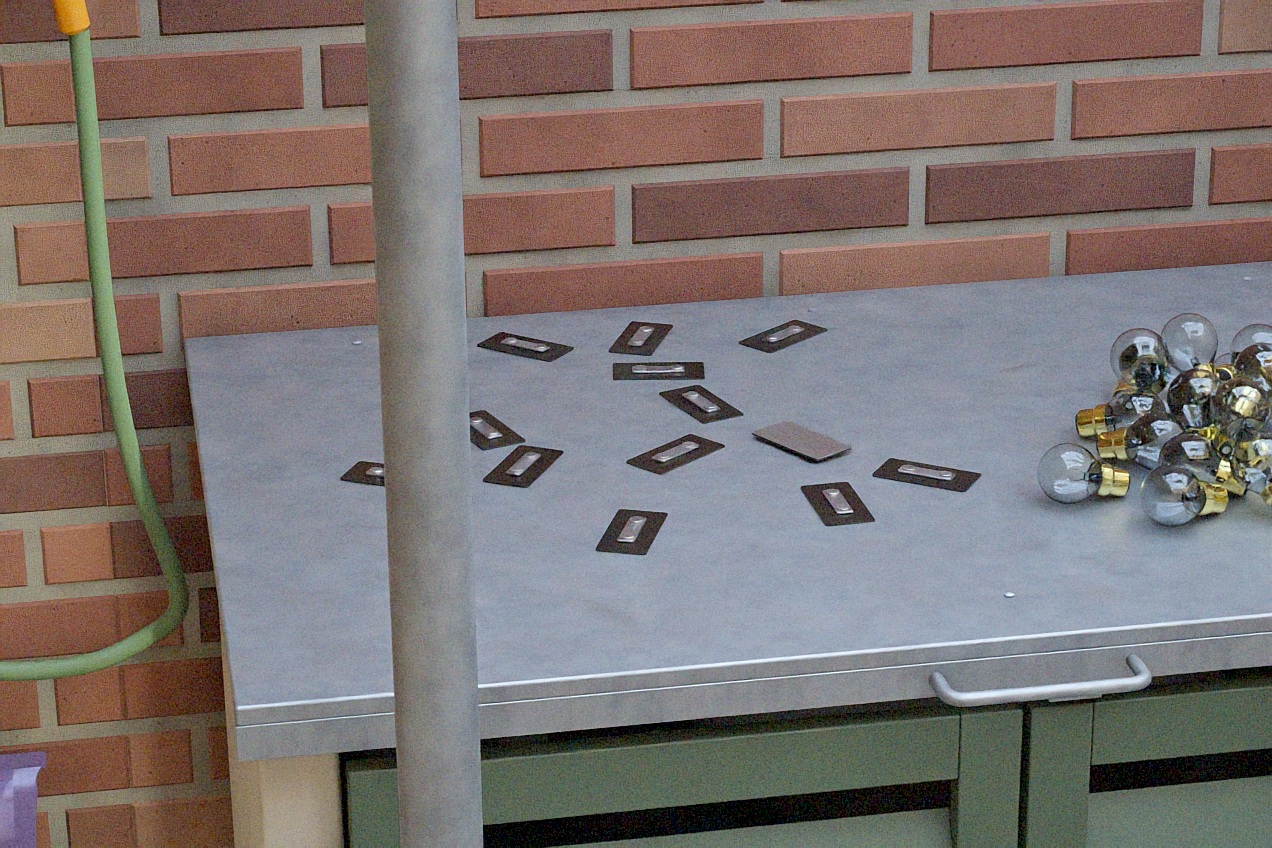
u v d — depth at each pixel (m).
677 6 2.682
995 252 2.819
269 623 2.171
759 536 2.300
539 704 2.092
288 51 2.634
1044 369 2.612
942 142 2.771
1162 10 2.763
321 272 2.713
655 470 2.413
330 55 2.641
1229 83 2.799
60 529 2.753
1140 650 2.161
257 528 2.322
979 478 2.398
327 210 2.694
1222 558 2.257
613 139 2.713
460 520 1.719
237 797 2.670
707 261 2.770
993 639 2.139
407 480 1.703
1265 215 2.857
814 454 2.431
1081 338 2.679
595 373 2.613
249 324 2.714
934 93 2.752
